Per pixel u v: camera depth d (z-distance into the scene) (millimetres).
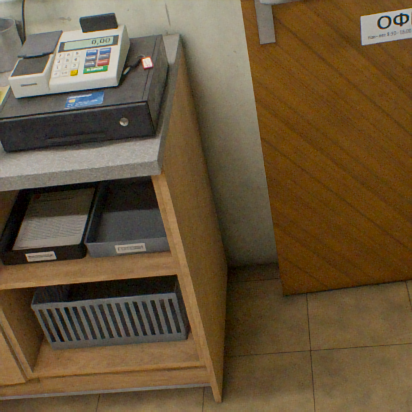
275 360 2282
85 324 2157
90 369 2156
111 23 1784
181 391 2249
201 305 1999
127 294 2369
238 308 2479
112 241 1947
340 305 2415
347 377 2189
